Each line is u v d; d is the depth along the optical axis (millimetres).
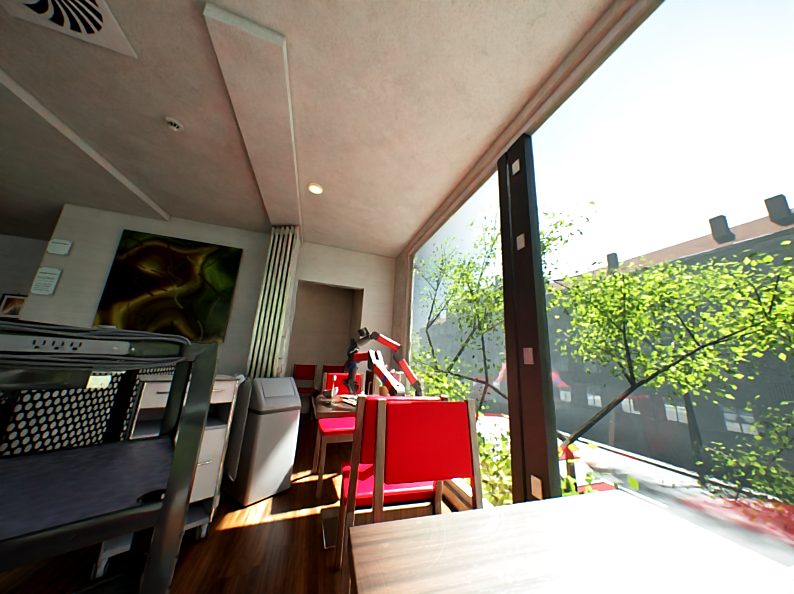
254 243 3448
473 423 1012
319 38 1339
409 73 1482
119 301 2794
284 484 1943
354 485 1003
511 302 1584
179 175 2436
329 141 1974
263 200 2639
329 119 1791
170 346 649
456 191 2412
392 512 1043
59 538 498
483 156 2036
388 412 933
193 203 2886
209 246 3206
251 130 1819
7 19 1320
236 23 1252
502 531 454
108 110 1801
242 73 1452
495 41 1317
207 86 1607
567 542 433
